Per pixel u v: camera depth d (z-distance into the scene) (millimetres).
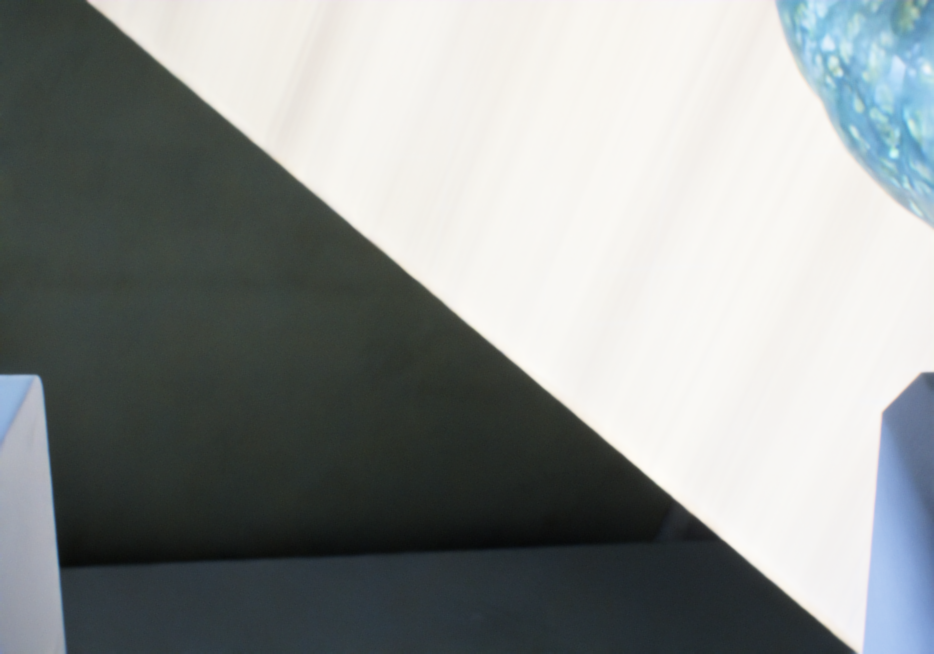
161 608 835
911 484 110
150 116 794
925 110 200
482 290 305
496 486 1014
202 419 884
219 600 856
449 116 310
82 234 802
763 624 1018
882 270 260
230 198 835
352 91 324
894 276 259
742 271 274
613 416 288
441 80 312
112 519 882
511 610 938
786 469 269
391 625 889
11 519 110
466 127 308
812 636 1027
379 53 321
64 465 853
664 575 1024
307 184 332
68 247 801
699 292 279
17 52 748
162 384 862
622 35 289
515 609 940
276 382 898
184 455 888
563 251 295
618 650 943
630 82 288
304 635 857
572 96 295
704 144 279
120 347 840
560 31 296
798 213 269
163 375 860
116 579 841
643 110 286
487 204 305
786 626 1026
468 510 1011
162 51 356
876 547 119
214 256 845
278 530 943
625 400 286
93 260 811
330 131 327
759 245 273
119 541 890
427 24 314
